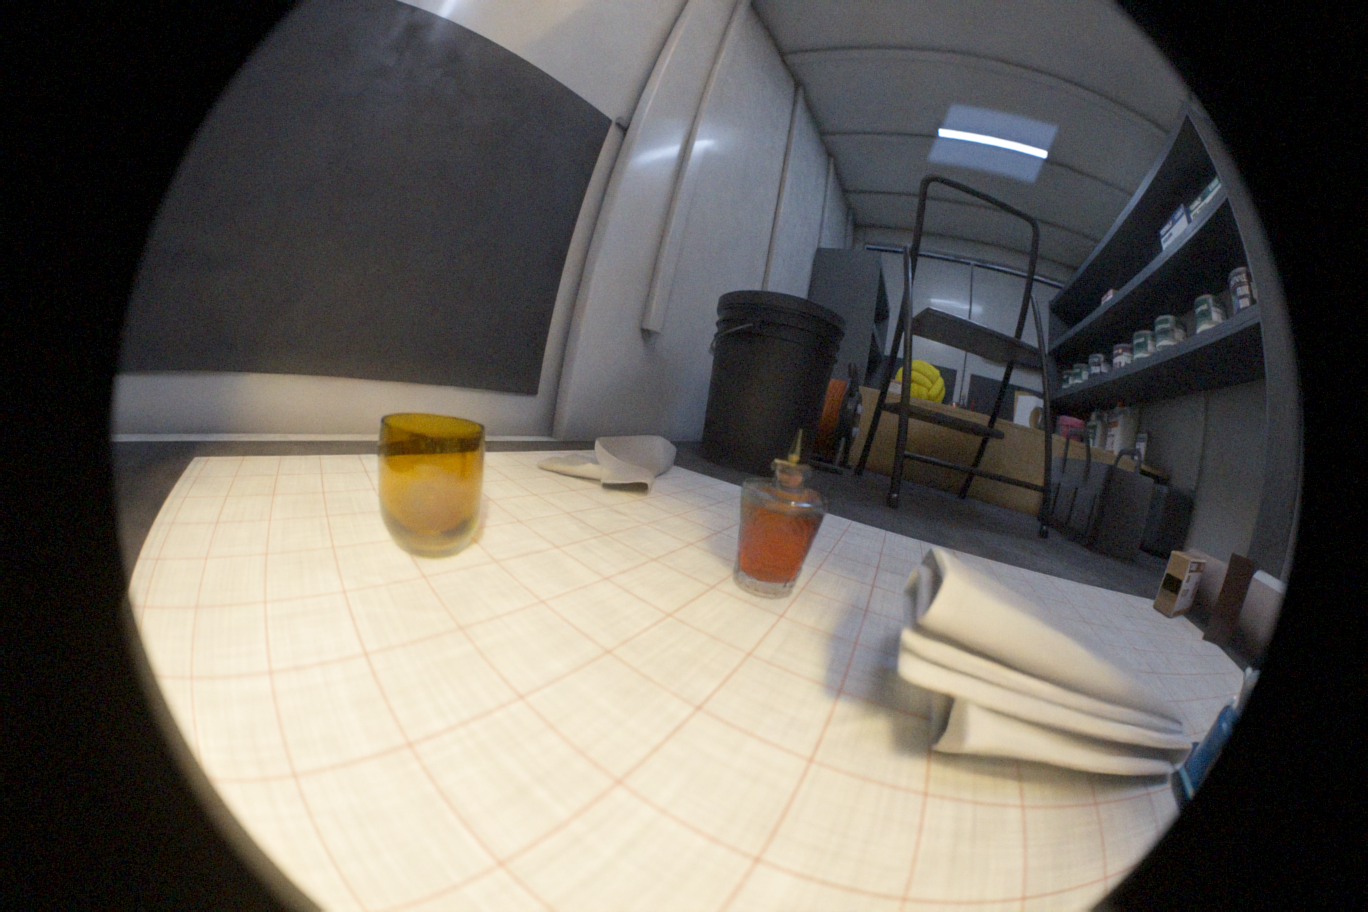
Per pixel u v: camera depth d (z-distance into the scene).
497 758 0.086
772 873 0.061
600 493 0.431
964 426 0.877
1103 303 1.013
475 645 0.139
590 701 0.131
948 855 0.053
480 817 0.059
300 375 0.295
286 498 0.164
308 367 0.302
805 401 0.771
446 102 0.324
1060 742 0.070
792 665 0.183
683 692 0.150
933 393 1.726
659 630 0.197
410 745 0.072
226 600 0.053
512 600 0.186
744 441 0.778
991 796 0.075
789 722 0.138
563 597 0.206
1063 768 0.071
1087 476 0.644
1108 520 0.536
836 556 0.372
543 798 0.077
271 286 0.212
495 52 0.333
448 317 0.492
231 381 0.184
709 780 0.101
